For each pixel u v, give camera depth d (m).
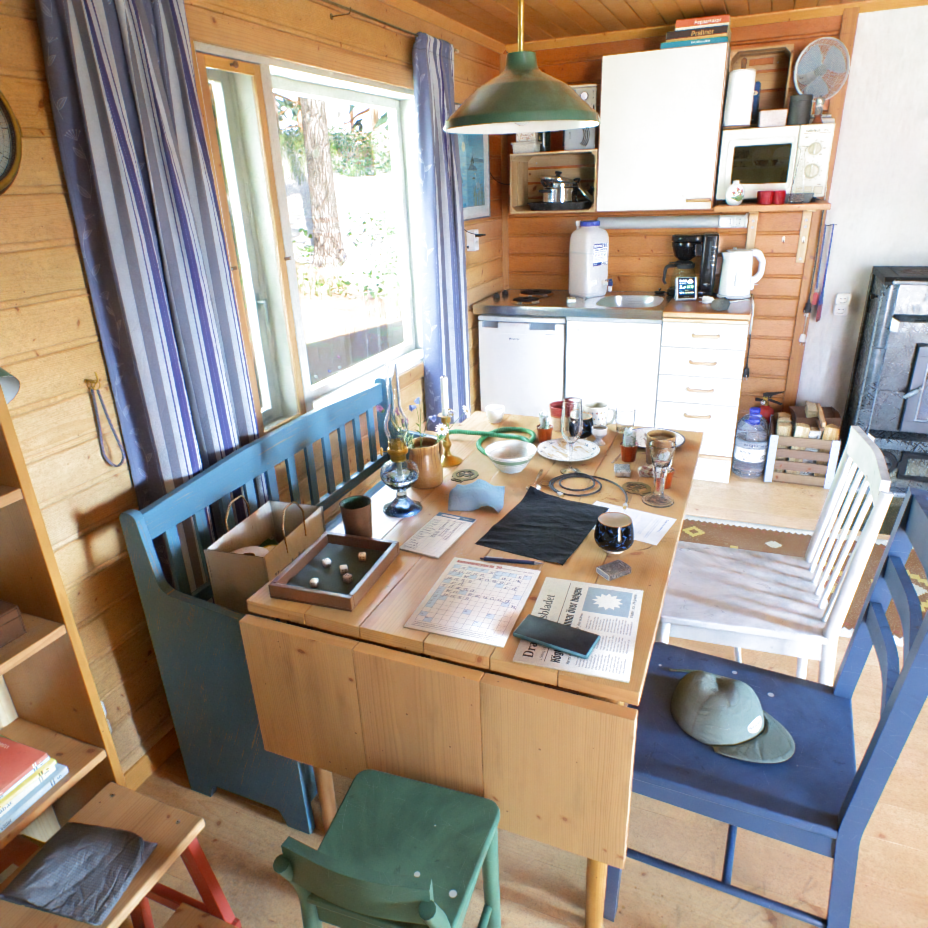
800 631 1.680
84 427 1.607
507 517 1.688
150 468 1.747
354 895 0.990
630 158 3.372
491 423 2.353
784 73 3.253
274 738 1.484
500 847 1.666
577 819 1.218
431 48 2.786
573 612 1.303
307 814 1.694
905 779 1.805
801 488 3.472
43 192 1.451
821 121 3.020
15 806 1.284
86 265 1.546
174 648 1.642
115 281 1.543
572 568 1.458
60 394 1.544
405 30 2.605
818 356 3.668
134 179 1.508
